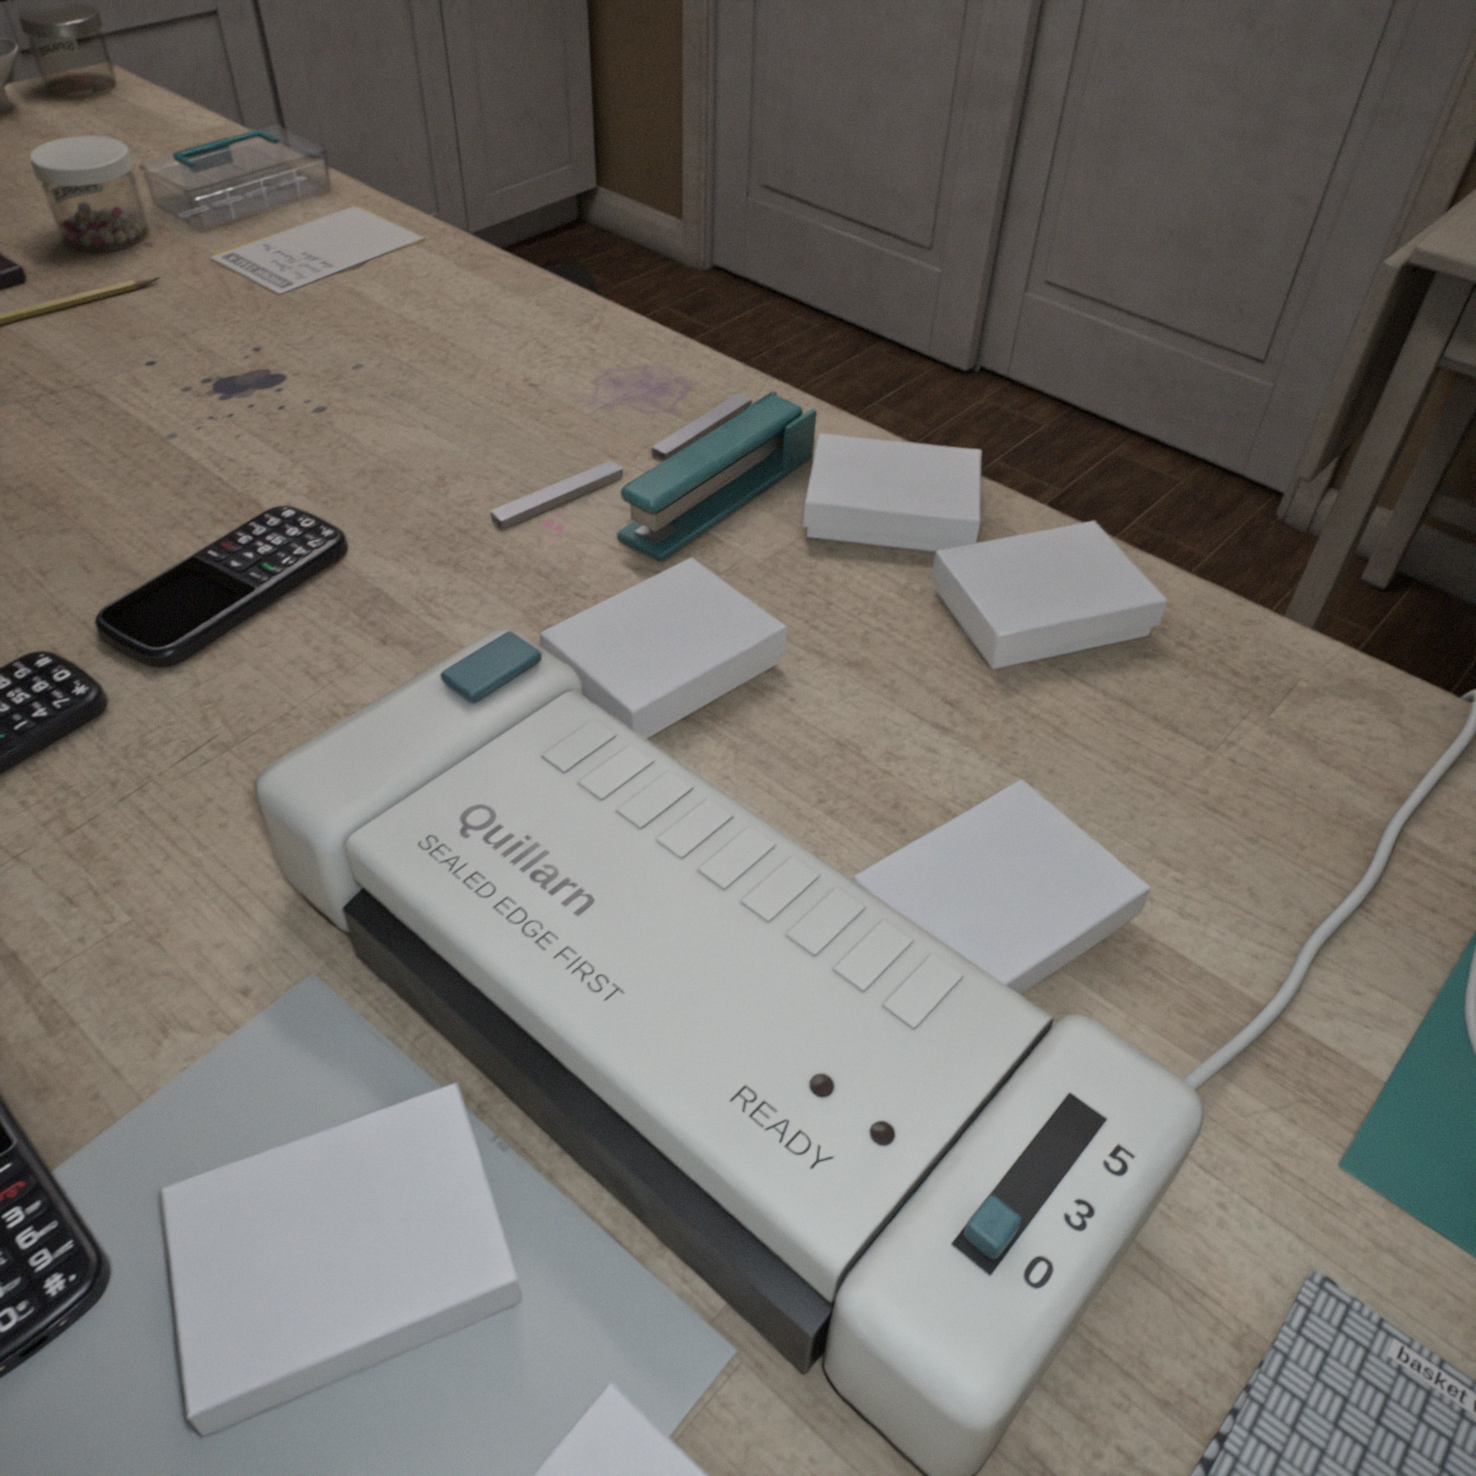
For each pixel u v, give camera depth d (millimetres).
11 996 513
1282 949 550
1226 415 2413
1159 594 682
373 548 734
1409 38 1914
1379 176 2034
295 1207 424
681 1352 423
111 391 848
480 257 1012
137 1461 396
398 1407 409
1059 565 698
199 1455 398
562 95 2927
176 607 674
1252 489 2441
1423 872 584
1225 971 541
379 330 921
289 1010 512
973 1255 373
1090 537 718
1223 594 729
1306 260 2179
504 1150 472
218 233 1026
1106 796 612
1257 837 596
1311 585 1810
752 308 2915
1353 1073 508
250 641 672
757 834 491
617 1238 450
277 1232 418
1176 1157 406
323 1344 394
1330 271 2156
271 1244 416
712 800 504
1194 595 728
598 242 3140
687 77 2770
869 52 2482
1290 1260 453
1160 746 638
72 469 781
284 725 628
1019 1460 404
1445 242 1481
